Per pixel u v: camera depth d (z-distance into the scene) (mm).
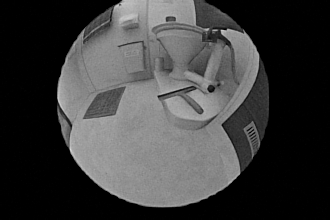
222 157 145
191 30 182
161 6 171
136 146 225
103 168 102
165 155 203
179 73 447
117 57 465
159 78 477
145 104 415
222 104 262
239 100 111
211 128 242
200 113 216
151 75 710
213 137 225
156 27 208
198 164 160
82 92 406
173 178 129
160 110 377
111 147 199
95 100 451
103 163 124
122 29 288
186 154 201
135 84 635
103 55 384
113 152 184
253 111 59
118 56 462
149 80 696
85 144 146
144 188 87
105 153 167
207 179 92
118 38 339
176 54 334
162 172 151
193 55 330
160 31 239
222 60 299
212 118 229
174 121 263
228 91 323
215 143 208
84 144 142
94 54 320
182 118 222
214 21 140
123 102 429
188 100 260
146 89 553
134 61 455
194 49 280
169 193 71
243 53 113
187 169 153
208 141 228
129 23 220
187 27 163
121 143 225
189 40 228
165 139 254
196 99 292
